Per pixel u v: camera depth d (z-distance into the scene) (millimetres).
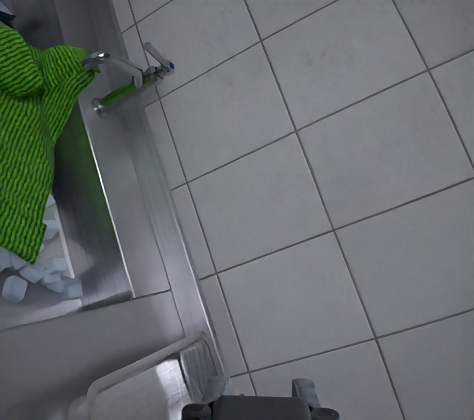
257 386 751
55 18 798
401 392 658
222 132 798
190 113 826
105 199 727
